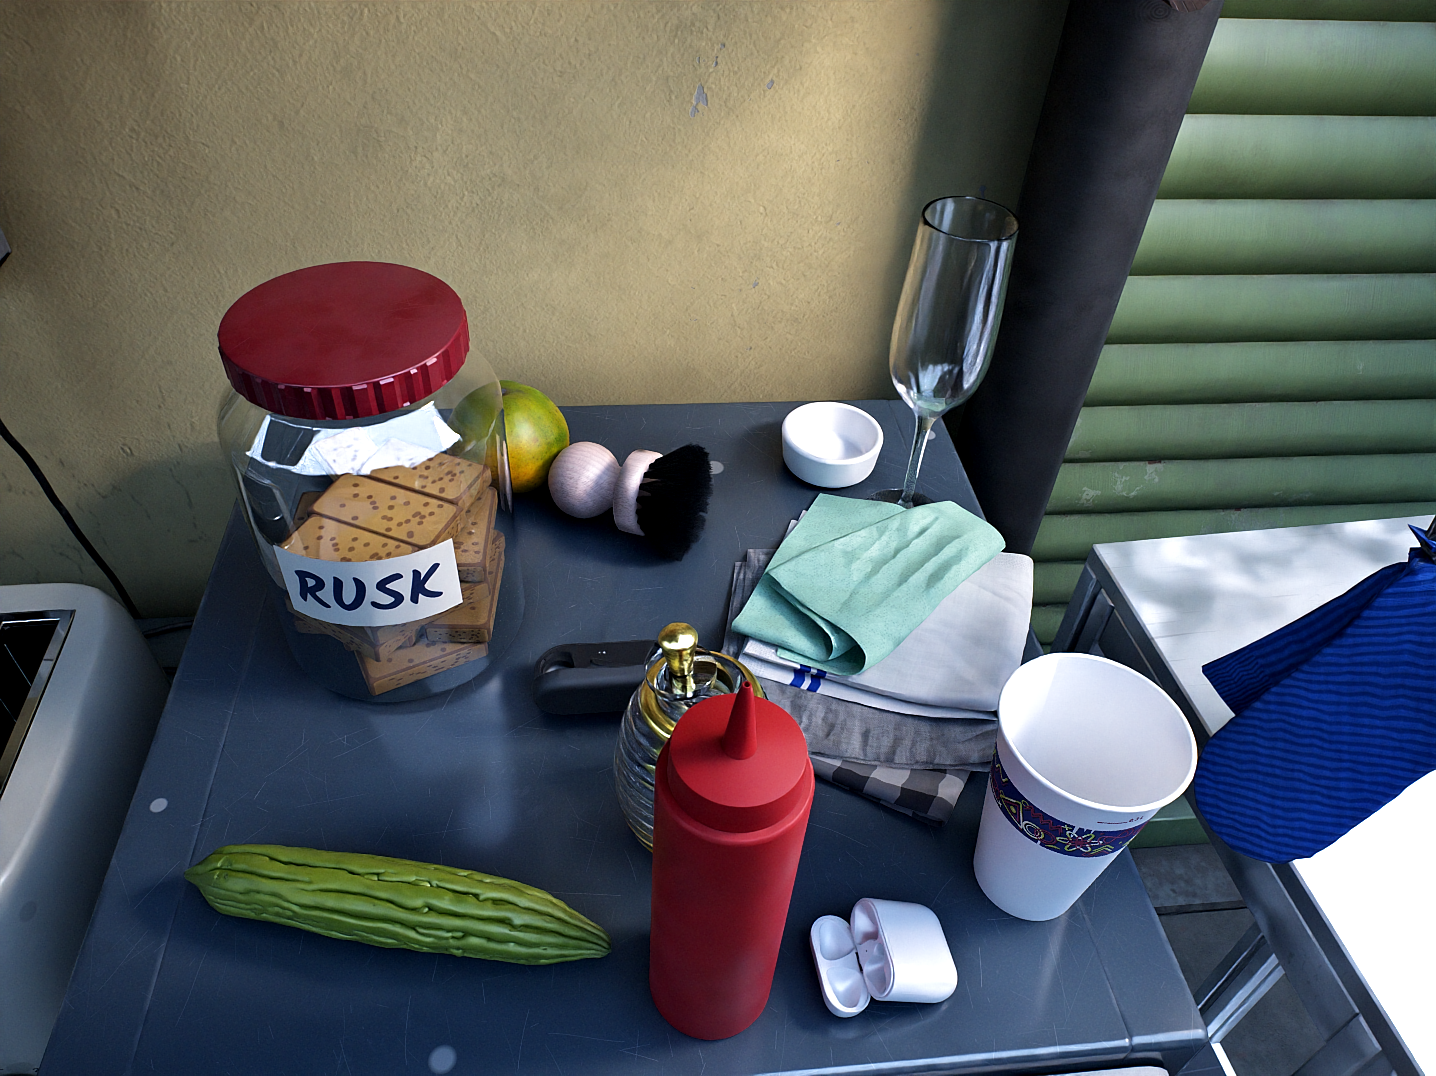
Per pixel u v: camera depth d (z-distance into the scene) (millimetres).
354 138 670
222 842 506
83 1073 428
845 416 747
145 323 743
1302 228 949
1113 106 613
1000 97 696
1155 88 604
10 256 699
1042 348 727
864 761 550
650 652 583
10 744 585
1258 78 844
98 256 706
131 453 817
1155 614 630
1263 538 686
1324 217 949
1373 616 442
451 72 649
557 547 667
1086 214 659
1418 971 474
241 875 459
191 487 846
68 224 689
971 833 530
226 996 453
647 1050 445
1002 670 572
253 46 627
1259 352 1050
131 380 773
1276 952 530
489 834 516
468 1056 440
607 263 749
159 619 907
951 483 733
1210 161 889
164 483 840
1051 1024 462
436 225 716
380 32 629
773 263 763
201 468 834
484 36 637
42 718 600
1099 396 1052
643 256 748
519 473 668
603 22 638
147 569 900
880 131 703
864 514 690
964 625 613
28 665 675
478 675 588
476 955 460
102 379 770
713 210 730
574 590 640
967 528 670
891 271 777
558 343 790
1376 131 898
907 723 568
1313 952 503
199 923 476
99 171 667
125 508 853
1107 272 688
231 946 469
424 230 717
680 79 666
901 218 749
